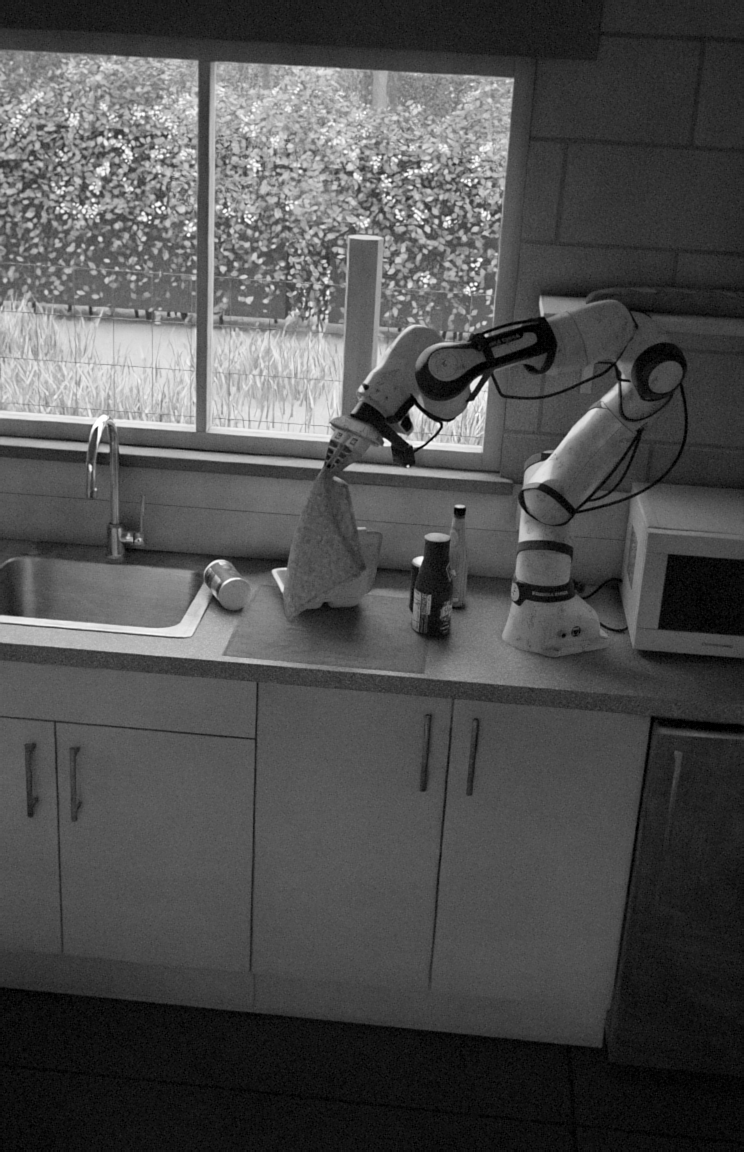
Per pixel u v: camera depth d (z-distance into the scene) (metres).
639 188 2.889
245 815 2.857
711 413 3.040
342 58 2.894
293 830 2.860
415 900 2.892
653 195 2.891
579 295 2.977
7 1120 2.758
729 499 2.961
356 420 2.530
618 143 2.861
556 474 2.652
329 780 2.811
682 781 2.695
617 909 2.856
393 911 2.907
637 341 2.550
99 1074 2.895
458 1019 3.067
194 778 2.838
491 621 2.958
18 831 2.921
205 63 2.922
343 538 2.549
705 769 2.682
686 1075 2.986
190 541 3.247
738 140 2.838
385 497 3.166
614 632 2.936
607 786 2.758
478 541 3.183
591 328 2.497
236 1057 2.966
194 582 3.157
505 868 2.846
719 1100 2.918
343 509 2.539
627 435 2.657
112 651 2.709
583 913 2.867
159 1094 2.849
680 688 2.683
